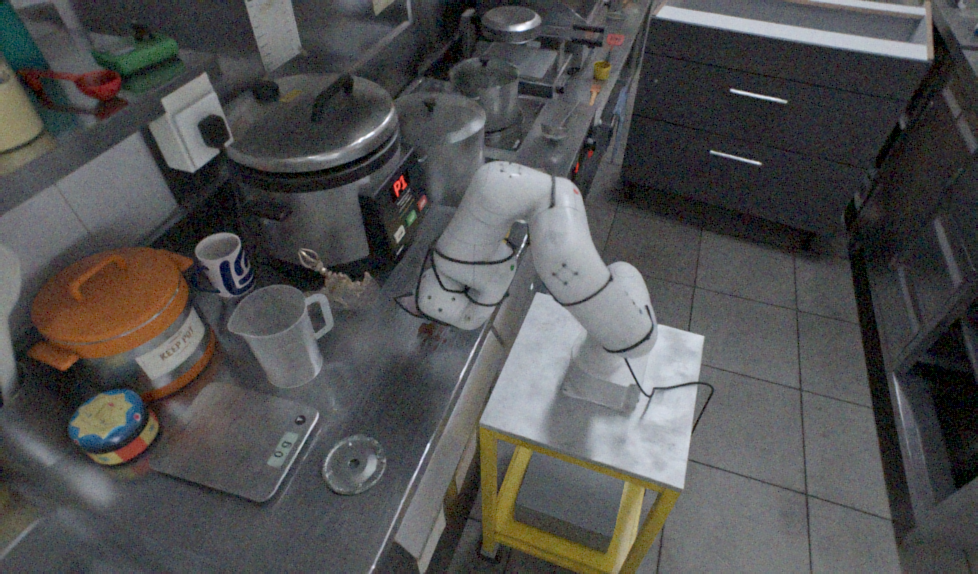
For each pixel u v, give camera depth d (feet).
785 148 6.912
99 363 2.850
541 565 5.014
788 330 6.962
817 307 7.238
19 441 2.697
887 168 7.316
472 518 5.318
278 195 3.290
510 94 5.656
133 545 2.922
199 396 3.108
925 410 5.454
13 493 2.785
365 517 2.695
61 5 2.901
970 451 5.154
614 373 3.243
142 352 2.903
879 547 5.136
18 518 2.699
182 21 3.521
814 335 6.906
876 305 6.506
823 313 7.164
